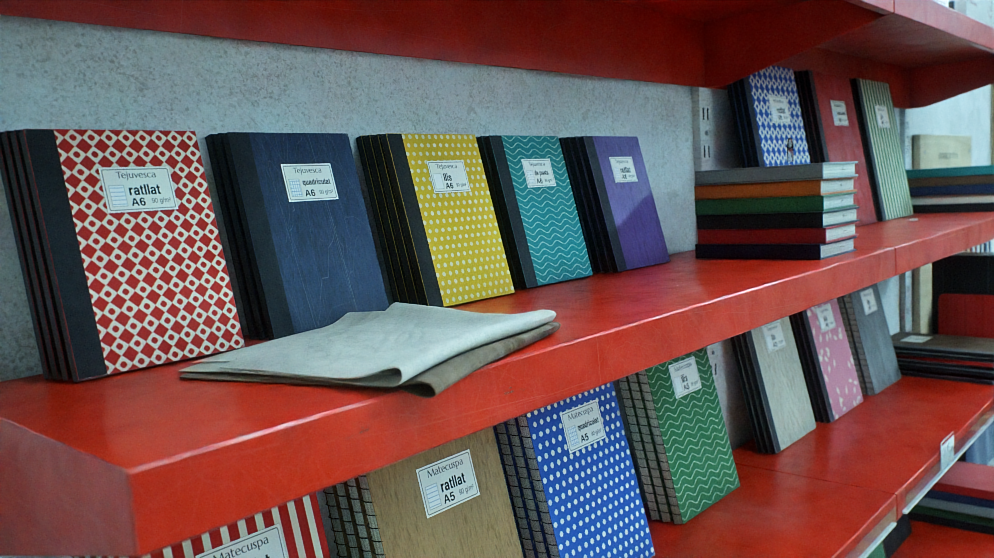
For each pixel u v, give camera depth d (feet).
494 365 1.480
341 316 1.997
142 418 1.236
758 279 2.426
